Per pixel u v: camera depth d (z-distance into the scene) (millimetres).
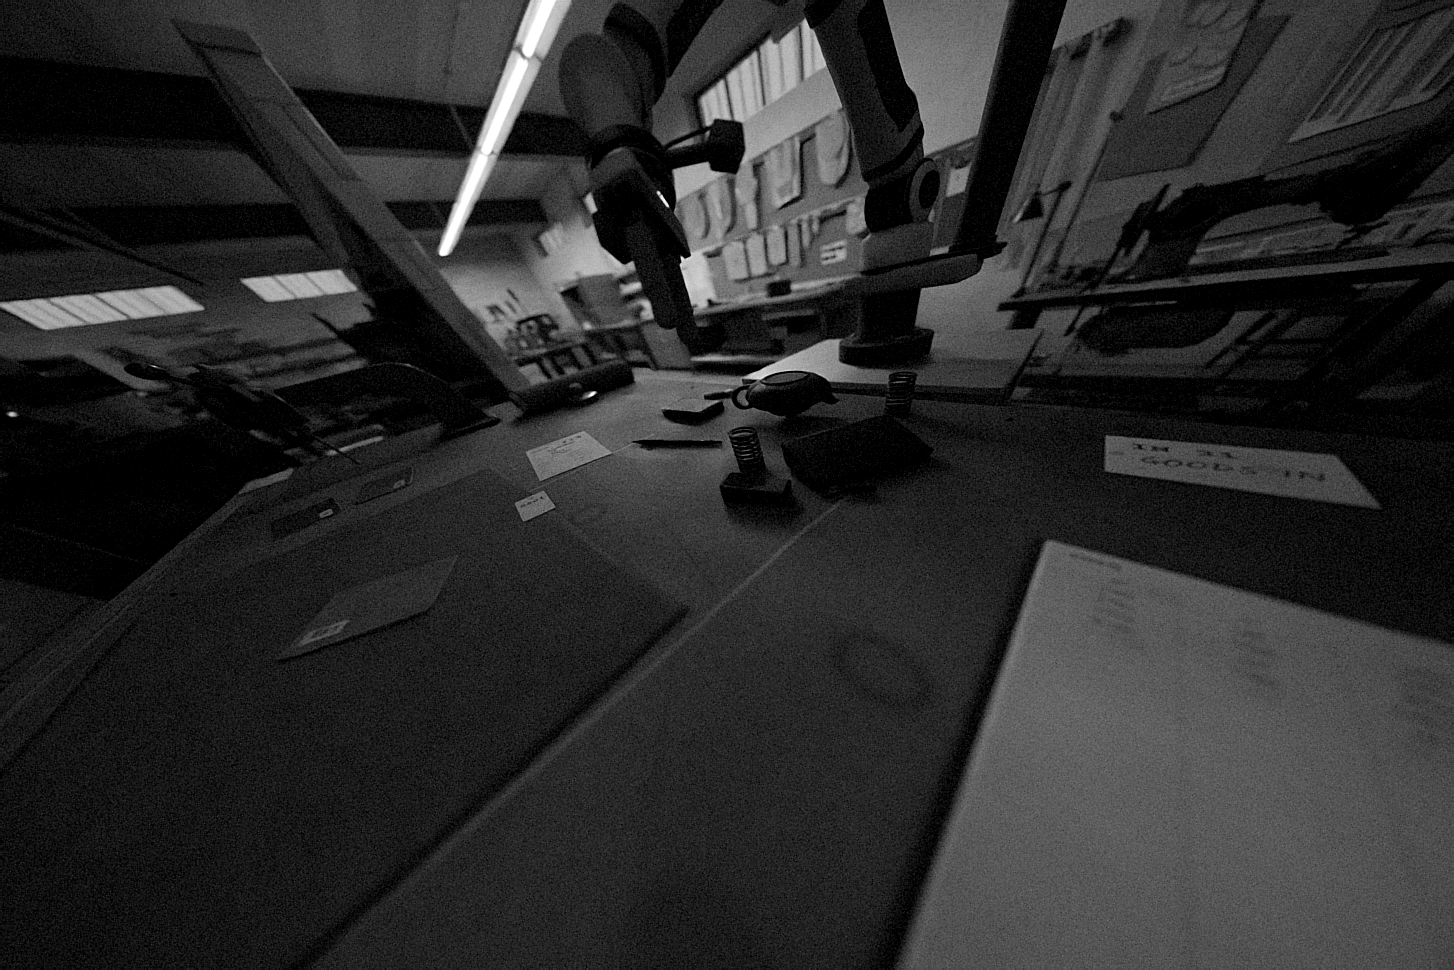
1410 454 191
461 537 311
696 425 458
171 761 169
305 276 4711
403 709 170
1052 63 1434
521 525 309
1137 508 194
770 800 115
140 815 149
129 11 1450
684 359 4022
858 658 151
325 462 681
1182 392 1173
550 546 271
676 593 204
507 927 102
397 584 262
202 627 264
